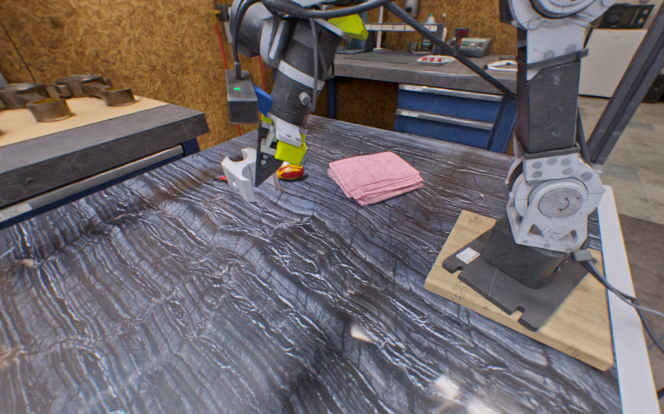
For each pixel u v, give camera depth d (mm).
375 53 1810
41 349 329
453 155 739
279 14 283
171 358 318
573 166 274
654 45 487
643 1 3624
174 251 460
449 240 444
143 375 303
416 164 700
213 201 579
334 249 457
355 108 2445
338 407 276
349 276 411
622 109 553
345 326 346
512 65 1386
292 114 342
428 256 441
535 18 230
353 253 449
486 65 1289
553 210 301
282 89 330
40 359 319
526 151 291
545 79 248
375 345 326
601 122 574
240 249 461
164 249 464
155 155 756
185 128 796
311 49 306
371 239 476
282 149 308
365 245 464
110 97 858
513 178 331
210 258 446
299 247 463
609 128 577
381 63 1504
